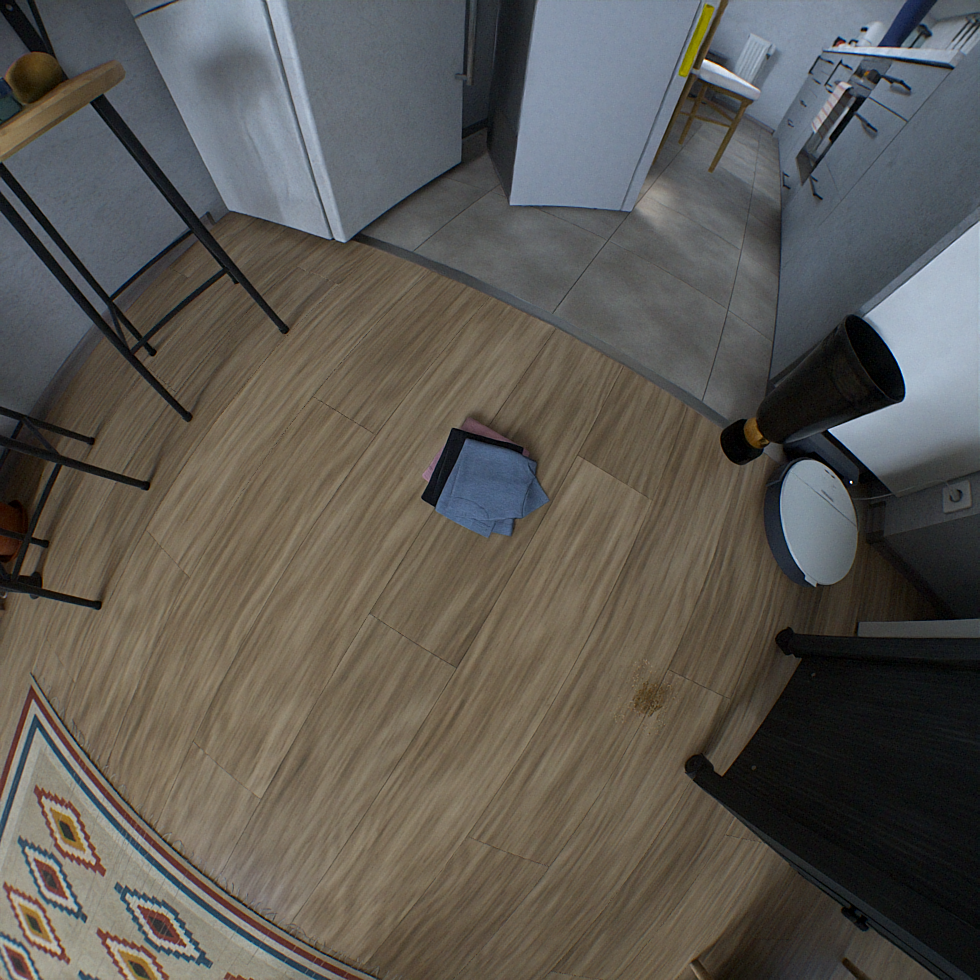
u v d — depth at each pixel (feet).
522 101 2.098
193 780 1.523
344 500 2.213
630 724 1.969
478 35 2.215
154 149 1.753
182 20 0.847
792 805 1.089
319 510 2.177
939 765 0.634
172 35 0.939
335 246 2.863
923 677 0.974
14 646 1.443
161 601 1.858
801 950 1.267
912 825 0.561
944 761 0.626
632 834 1.730
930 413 1.592
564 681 2.027
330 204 2.300
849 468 2.361
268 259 2.774
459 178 3.345
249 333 2.511
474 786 1.784
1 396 1.537
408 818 1.675
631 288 3.008
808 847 0.812
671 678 2.075
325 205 2.329
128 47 0.942
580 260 3.051
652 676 2.070
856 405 1.403
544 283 2.903
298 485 2.207
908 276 1.143
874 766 0.892
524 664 2.037
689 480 2.489
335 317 2.612
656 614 2.191
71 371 2.187
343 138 1.897
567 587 2.194
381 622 2.027
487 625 2.085
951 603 2.201
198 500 2.093
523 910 1.503
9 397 1.619
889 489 2.349
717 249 3.446
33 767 1.161
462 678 1.980
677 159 4.212
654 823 1.760
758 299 3.259
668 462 2.512
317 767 1.710
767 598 2.289
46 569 1.715
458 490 2.215
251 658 1.857
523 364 2.623
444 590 2.121
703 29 1.360
